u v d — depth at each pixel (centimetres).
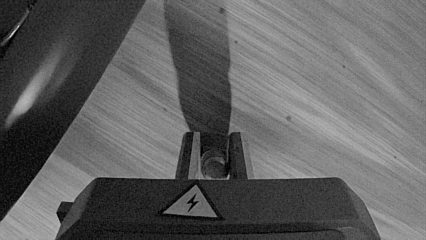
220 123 20.5
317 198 11.0
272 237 9.9
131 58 20.2
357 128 21.0
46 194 20.0
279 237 9.9
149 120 20.3
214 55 20.4
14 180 6.9
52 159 20.0
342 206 10.6
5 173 6.7
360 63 20.9
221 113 20.5
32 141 6.8
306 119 20.8
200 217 10.2
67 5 6.3
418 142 21.2
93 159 20.1
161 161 20.4
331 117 20.9
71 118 7.3
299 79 20.7
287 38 20.6
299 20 20.6
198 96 20.4
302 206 10.7
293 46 20.7
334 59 20.8
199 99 20.4
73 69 6.8
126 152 20.2
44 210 20.0
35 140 6.8
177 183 11.7
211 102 20.5
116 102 20.2
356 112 20.9
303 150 20.8
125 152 20.2
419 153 21.3
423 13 21.1
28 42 6.2
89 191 11.2
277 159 20.7
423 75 21.2
